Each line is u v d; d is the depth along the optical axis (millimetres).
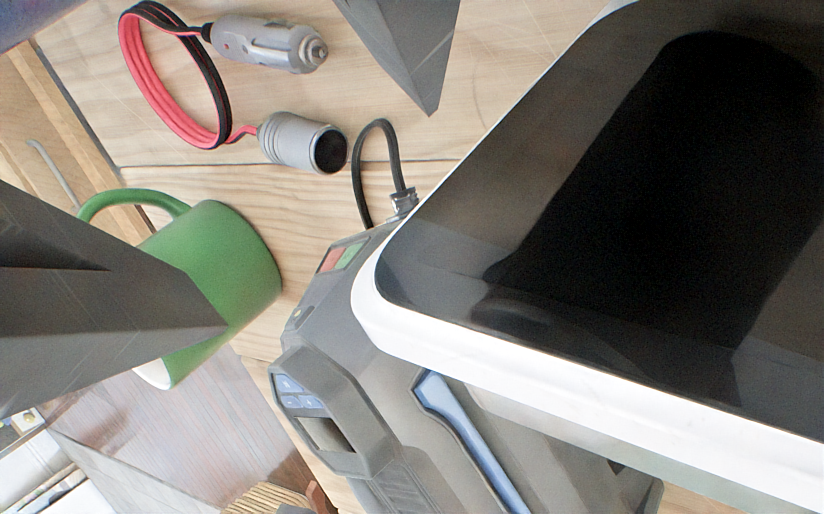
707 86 266
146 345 129
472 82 437
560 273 247
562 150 274
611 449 263
